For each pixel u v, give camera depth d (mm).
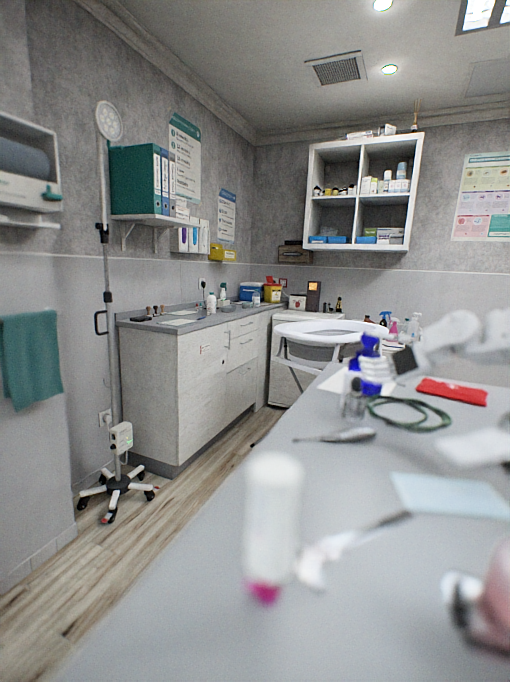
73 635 1144
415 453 739
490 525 536
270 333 3015
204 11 1625
